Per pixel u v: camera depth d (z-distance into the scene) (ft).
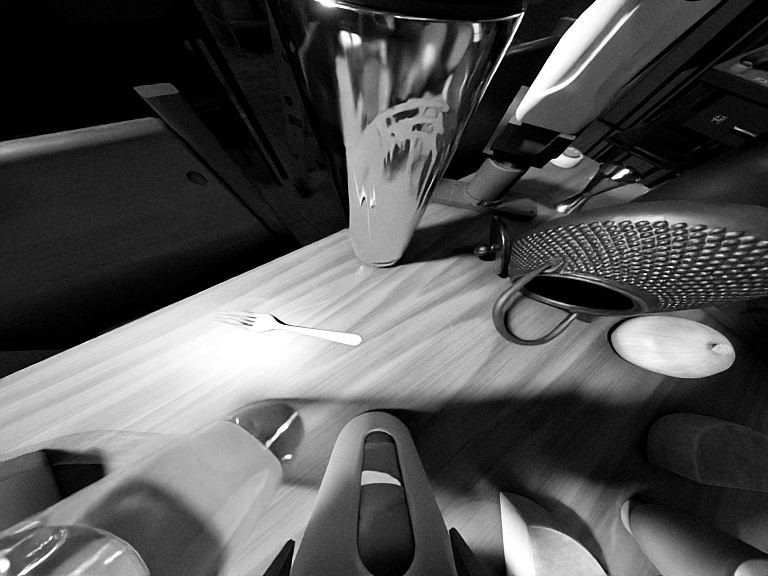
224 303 0.639
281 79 2.101
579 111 0.417
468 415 0.567
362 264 0.739
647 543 0.429
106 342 0.567
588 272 0.400
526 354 0.652
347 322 0.647
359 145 0.246
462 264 0.776
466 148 0.942
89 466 0.461
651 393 0.634
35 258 0.427
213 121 3.824
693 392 0.647
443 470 0.512
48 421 0.488
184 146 0.387
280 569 0.171
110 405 0.510
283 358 0.588
